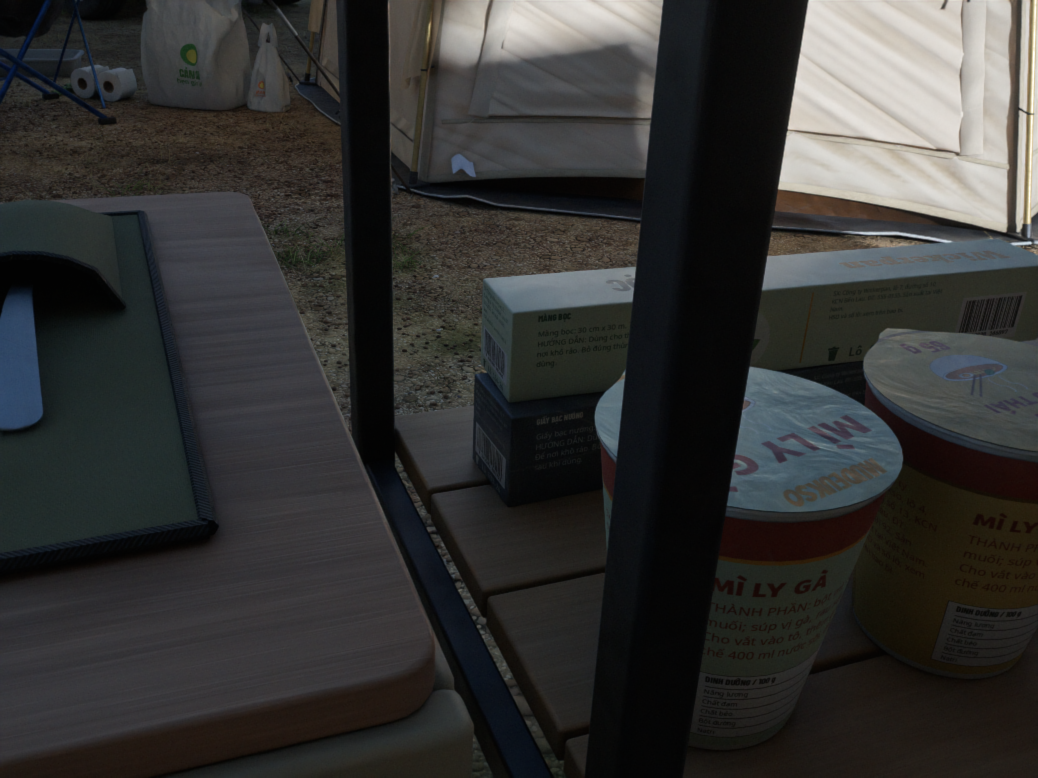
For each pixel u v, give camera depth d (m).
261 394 0.307
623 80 2.675
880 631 0.401
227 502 0.253
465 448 0.537
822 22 2.574
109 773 0.185
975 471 0.341
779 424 0.336
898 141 2.607
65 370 0.307
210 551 0.234
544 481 0.488
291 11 6.504
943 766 0.351
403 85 2.894
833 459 0.316
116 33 5.264
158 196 0.492
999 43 2.537
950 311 0.545
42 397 0.290
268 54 3.609
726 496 0.224
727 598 0.311
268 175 2.865
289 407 0.300
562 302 0.470
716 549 0.230
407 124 2.966
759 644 0.321
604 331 0.477
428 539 0.482
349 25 0.443
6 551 0.224
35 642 0.204
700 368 0.205
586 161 2.738
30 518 0.236
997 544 0.352
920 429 0.349
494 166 2.776
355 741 0.201
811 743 0.358
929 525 0.361
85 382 0.300
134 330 0.336
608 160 2.727
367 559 0.234
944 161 2.614
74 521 0.236
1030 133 2.528
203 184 2.751
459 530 0.468
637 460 0.221
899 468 0.313
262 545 0.238
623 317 0.477
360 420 0.533
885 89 2.585
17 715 0.186
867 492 0.299
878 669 0.395
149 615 0.213
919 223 2.701
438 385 1.702
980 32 2.522
